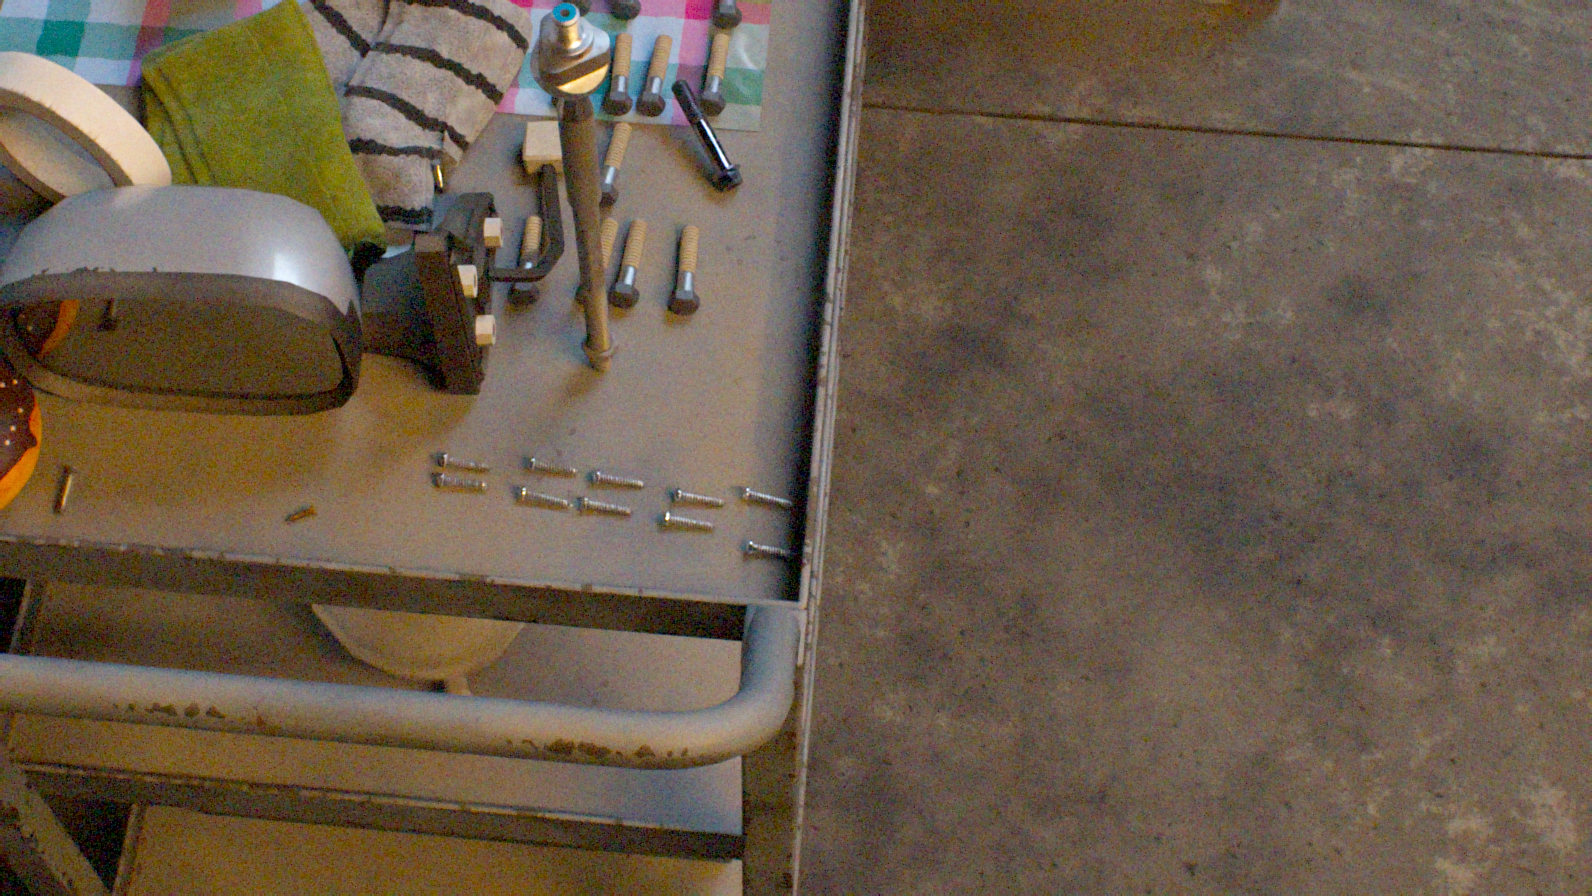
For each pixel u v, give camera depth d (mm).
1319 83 2428
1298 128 2402
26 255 1233
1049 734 2099
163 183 1271
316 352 1243
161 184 1267
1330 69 2436
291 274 1210
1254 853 2044
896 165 2391
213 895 1866
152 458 1281
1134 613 2153
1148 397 2258
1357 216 2350
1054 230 2350
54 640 1602
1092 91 2429
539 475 1272
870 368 2280
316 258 1223
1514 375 2261
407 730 1068
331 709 1070
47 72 1267
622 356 1306
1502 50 2443
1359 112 2410
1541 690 2109
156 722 1080
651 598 1206
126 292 1205
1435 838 2047
